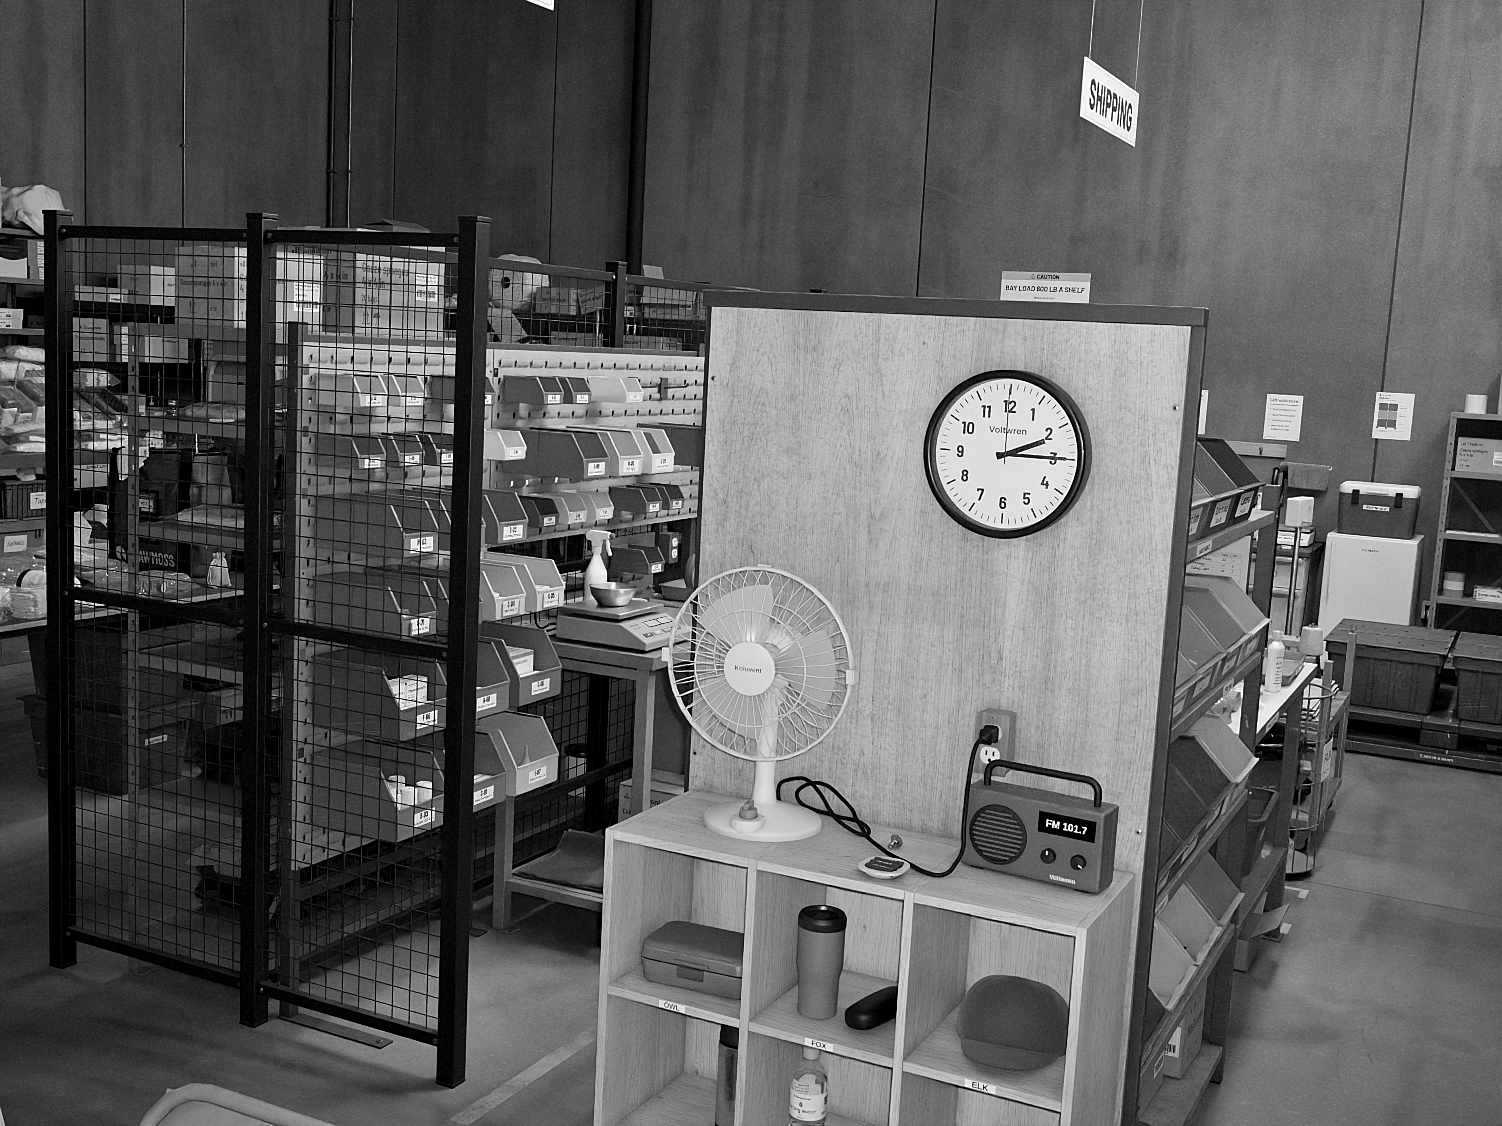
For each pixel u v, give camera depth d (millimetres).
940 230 10913
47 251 4095
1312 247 9867
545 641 4520
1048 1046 2577
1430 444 9680
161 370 11029
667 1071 3033
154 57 11468
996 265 10764
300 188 12912
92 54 10994
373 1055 3927
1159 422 2580
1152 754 2639
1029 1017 2567
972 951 2804
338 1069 3843
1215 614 3613
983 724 2712
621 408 5198
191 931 4342
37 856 5227
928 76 10843
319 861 4113
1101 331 2607
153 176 11575
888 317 2768
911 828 2844
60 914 4321
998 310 2680
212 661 4170
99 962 4401
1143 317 2575
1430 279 9590
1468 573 9657
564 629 4580
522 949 4655
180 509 6303
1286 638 8159
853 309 2795
